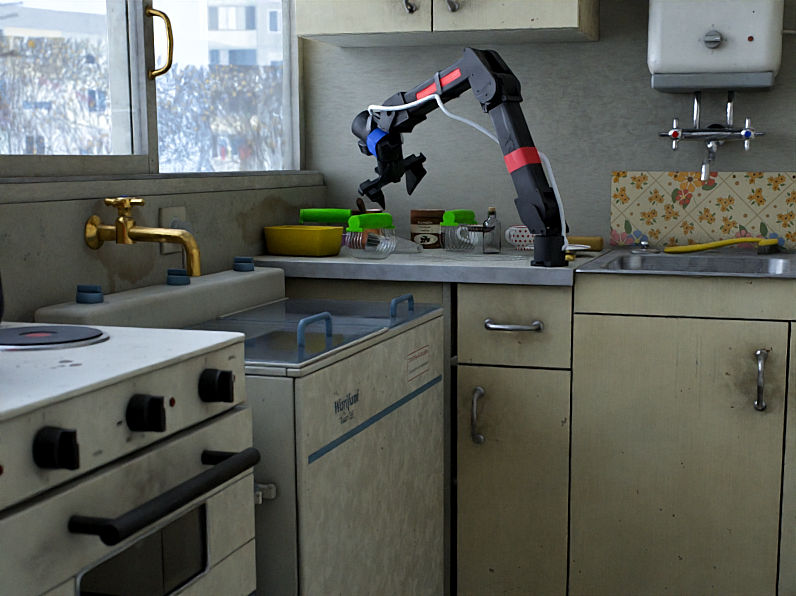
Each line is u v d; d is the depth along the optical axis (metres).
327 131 2.853
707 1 2.393
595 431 2.278
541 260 2.265
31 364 1.232
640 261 2.598
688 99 2.618
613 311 2.232
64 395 1.086
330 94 2.837
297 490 1.642
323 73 2.834
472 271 2.276
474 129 2.757
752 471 2.210
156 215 2.106
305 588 1.664
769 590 2.236
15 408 1.020
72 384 1.124
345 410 1.783
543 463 2.316
